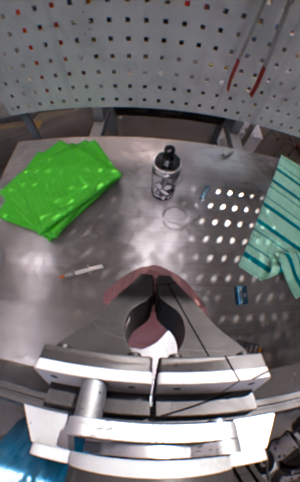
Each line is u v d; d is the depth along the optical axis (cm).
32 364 34.4
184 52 29.1
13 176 48.4
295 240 48.1
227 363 5.9
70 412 5.4
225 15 21.0
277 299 42.8
